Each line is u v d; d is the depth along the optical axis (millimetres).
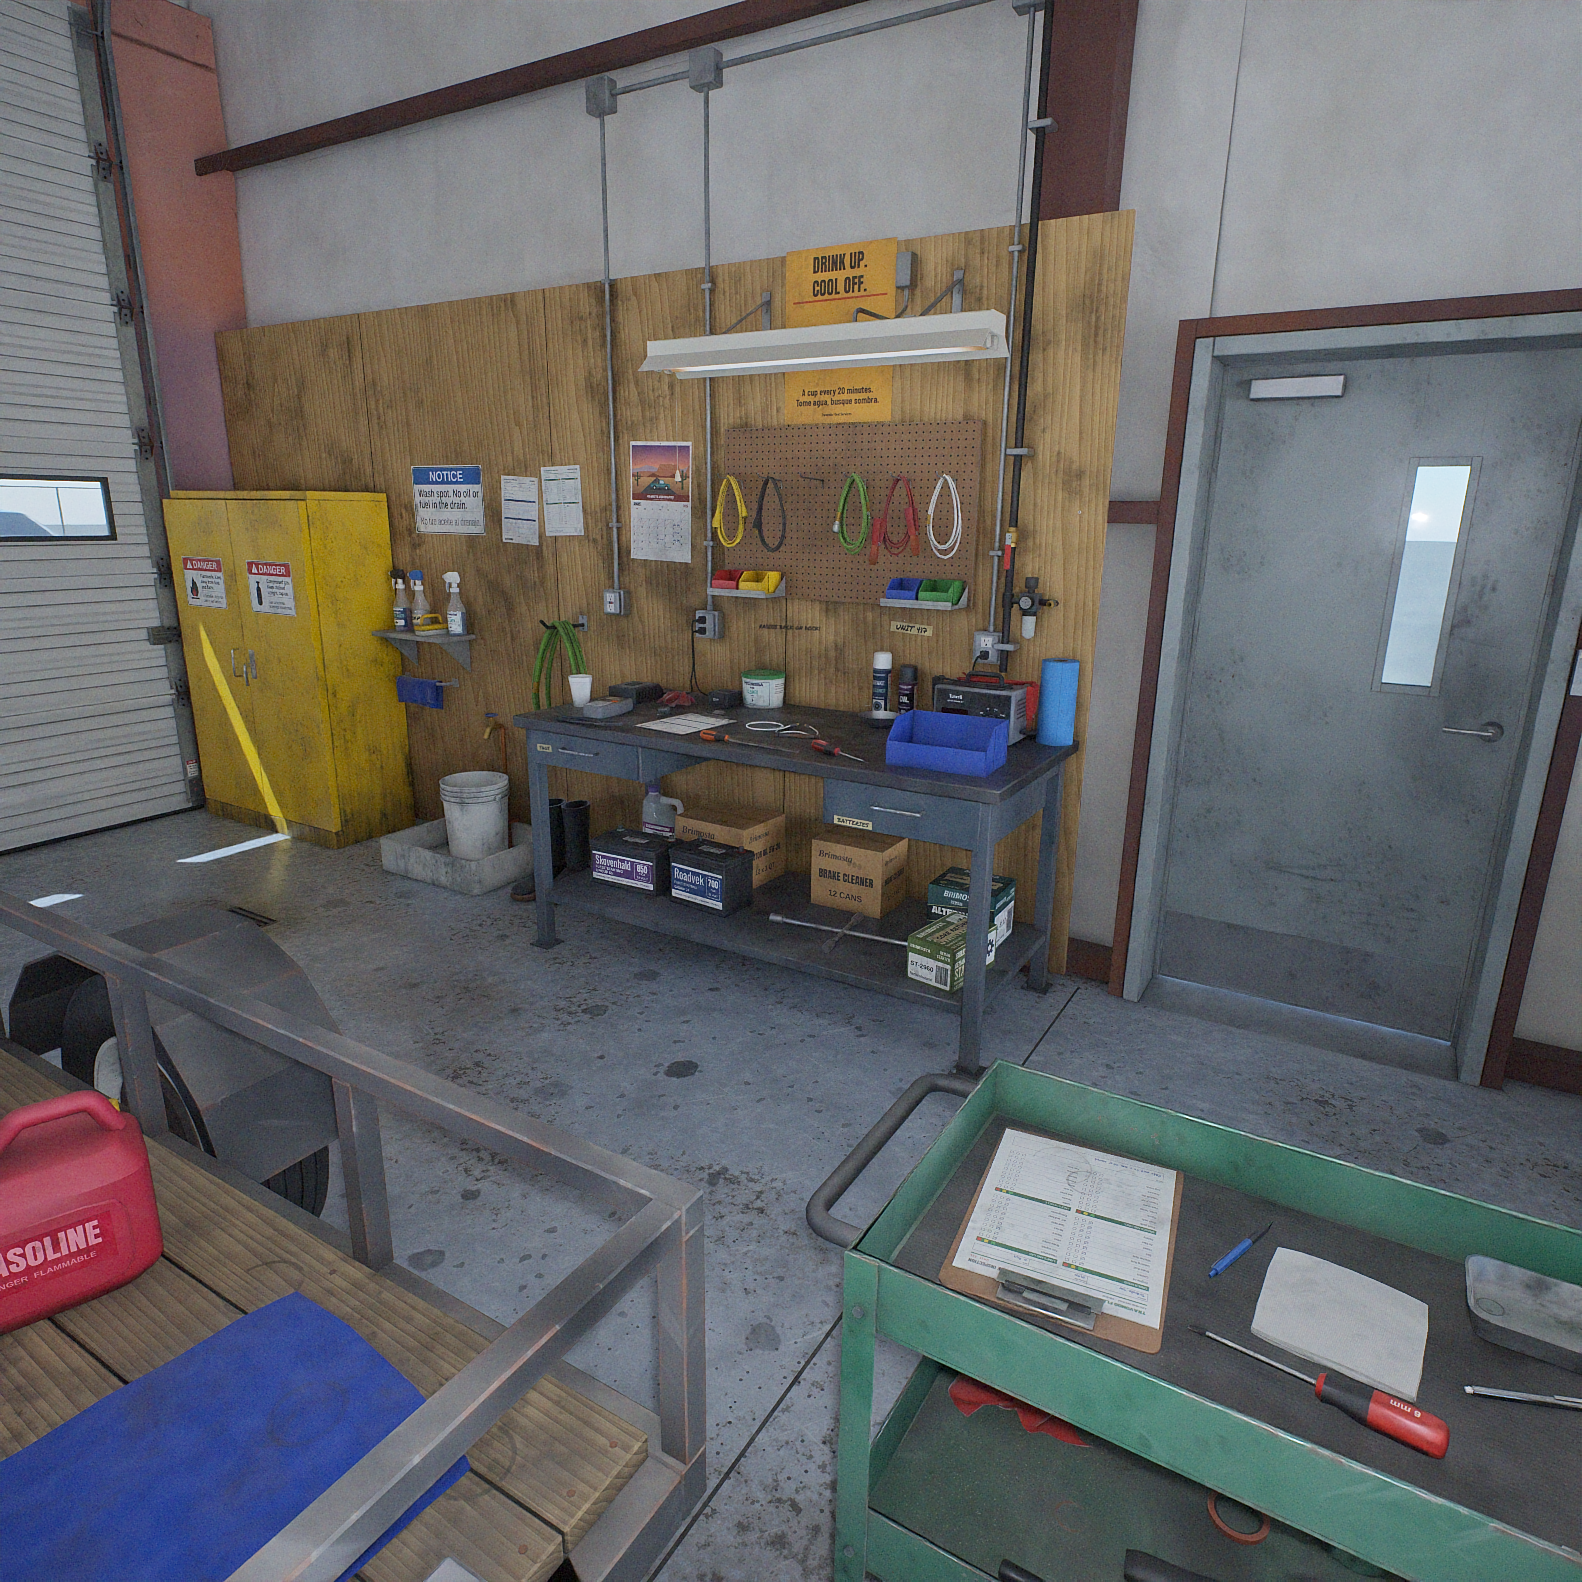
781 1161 2533
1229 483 3111
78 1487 1044
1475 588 2847
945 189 3306
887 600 3349
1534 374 2678
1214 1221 1186
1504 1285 1074
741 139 3645
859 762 2940
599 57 3671
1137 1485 1208
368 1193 1425
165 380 5001
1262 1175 1227
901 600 3323
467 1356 1272
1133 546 3271
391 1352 1277
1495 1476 874
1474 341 2564
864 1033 3163
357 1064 1350
